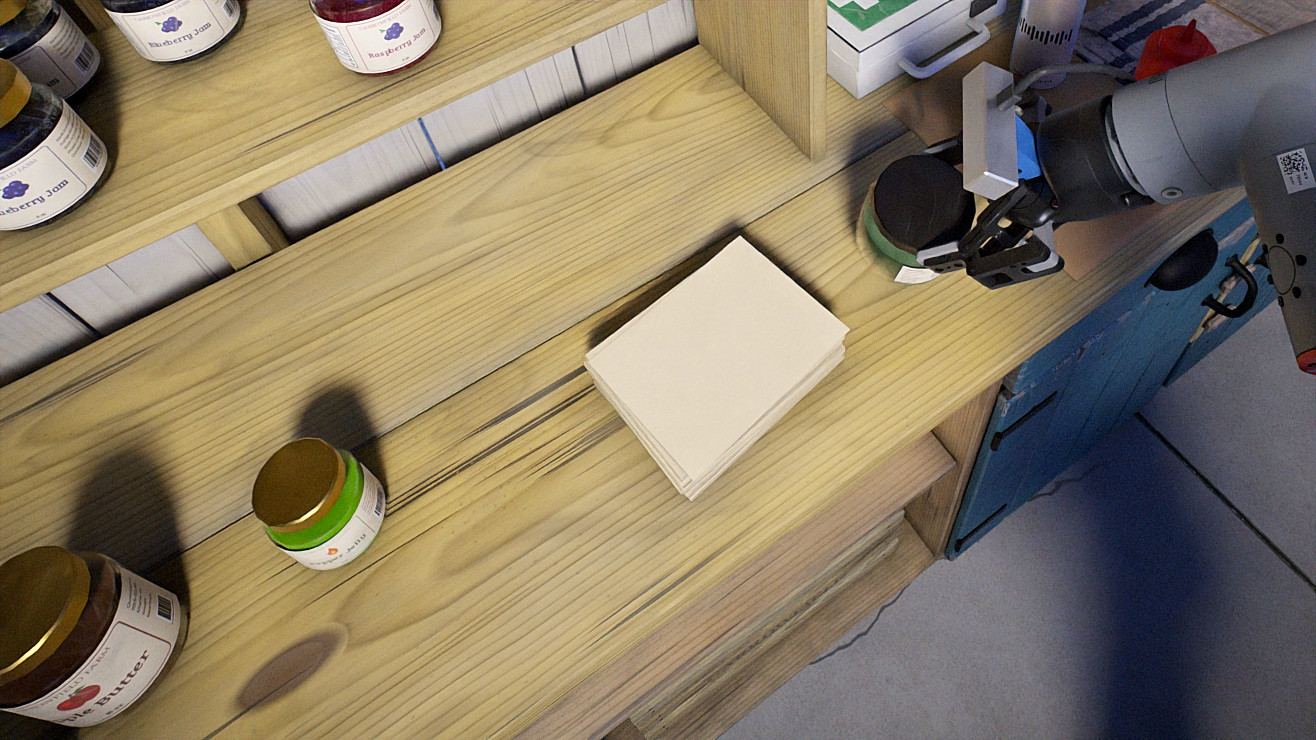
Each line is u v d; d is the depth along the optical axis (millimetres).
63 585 526
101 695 549
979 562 1347
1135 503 1387
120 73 595
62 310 858
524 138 920
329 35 541
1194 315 1153
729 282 721
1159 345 1149
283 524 574
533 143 914
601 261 803
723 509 640
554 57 1018
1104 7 973
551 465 673
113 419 732
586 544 630
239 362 760
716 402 649
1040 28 845
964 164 560
